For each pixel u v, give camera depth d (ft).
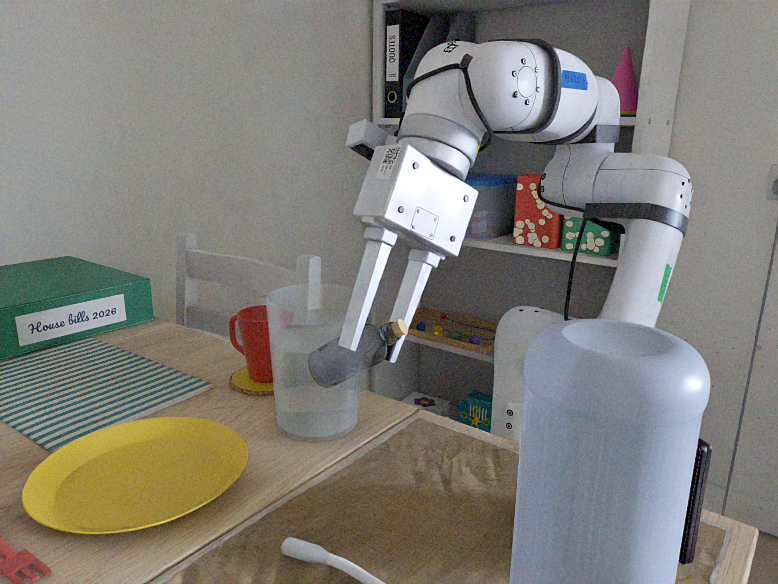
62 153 3.722
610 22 5.228
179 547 1.532
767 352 5.096
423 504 1.713
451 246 1.833
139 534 1.580
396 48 5.652
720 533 1.619
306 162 5.407
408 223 1.700
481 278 6.555
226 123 4.649
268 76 4.898
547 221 5.176
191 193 4.505
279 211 5.247
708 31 4.889
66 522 1.589
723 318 5.248
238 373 2.578
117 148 3.995
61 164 3.728
